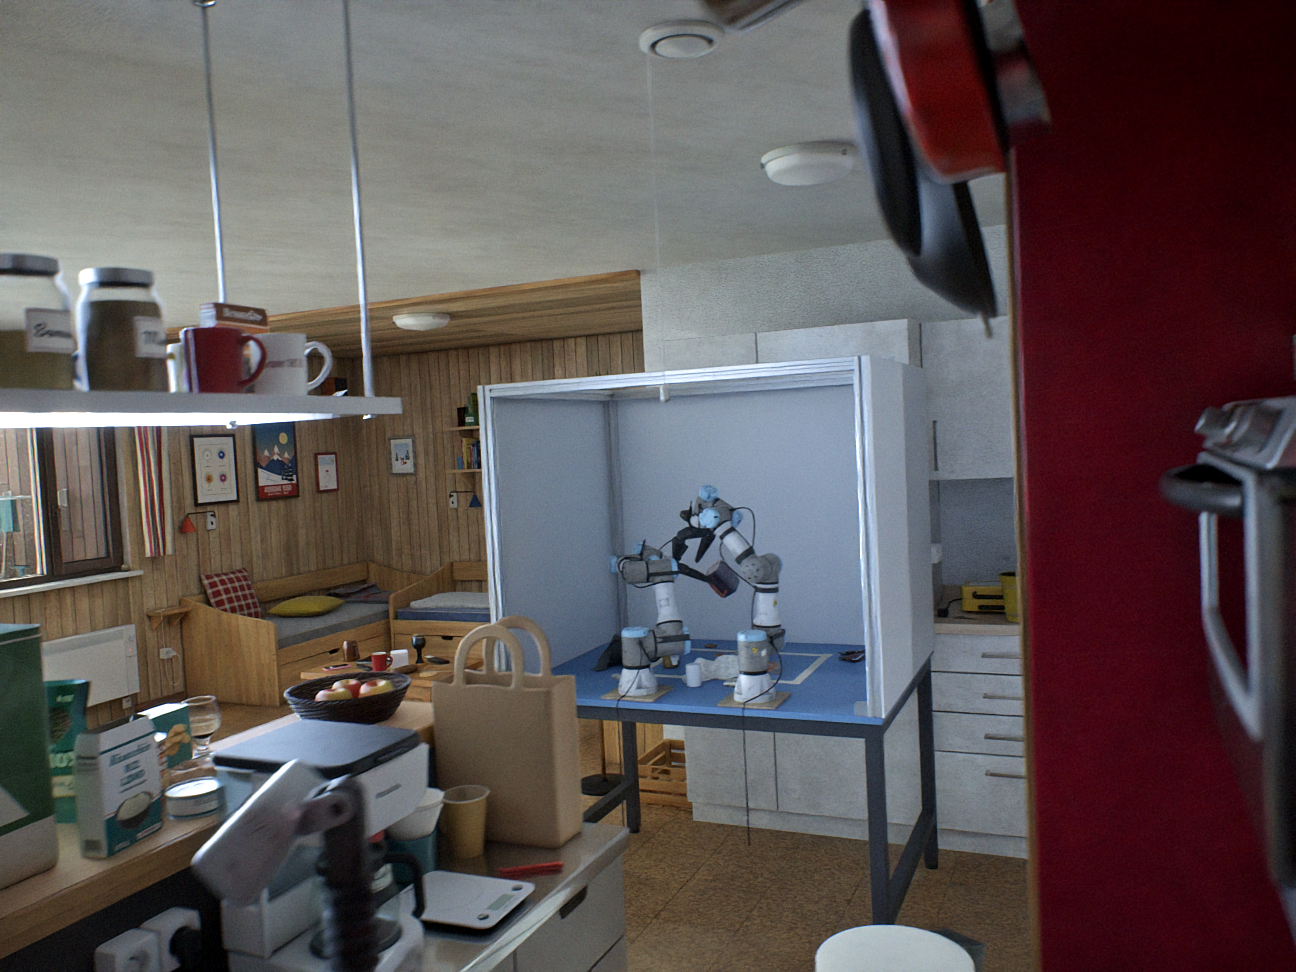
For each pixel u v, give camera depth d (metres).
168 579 7.080
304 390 1.575
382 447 8.819
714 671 3.591
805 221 4.002
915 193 1.200
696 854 4.091
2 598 6.024
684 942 3.387
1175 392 1.174
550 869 1.822
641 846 4.203
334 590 8.369
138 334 1.307
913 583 3.458
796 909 3.579
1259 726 0.696
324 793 0.699
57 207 3.197
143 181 2.952
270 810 0.666
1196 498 0.770
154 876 1.444
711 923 3.508
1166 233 1.168
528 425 3.722
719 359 4.213
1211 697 1.075
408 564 8.779
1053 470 1.232
